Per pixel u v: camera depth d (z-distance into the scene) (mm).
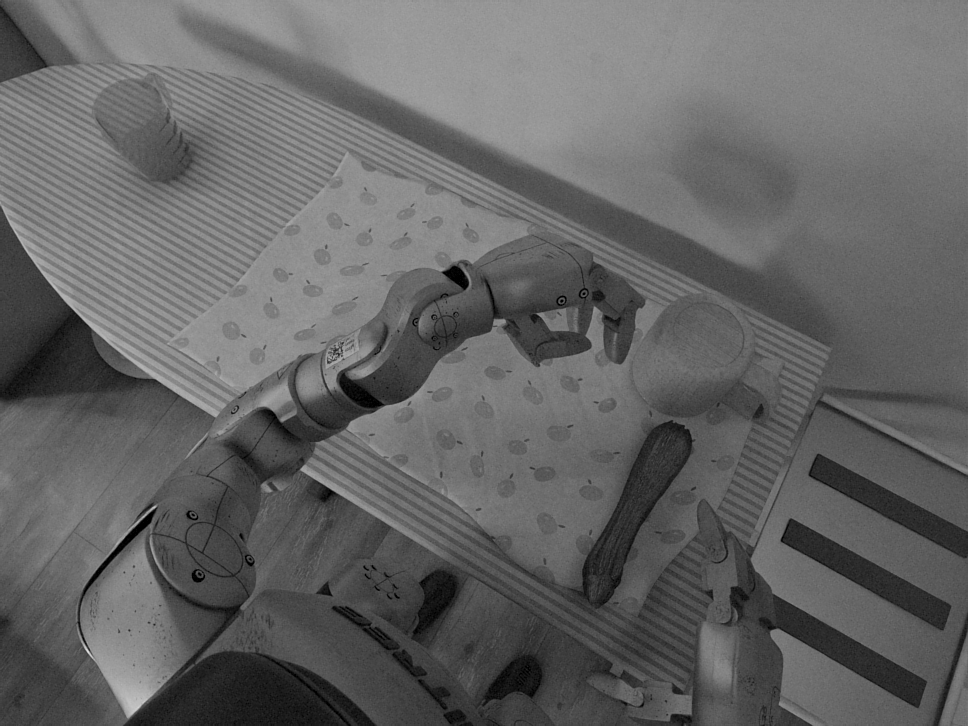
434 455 631
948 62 435
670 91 572
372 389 495
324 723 183
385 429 641
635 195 709
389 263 704
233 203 733
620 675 1337
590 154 692
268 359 667
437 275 502
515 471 626
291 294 692
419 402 650
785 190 596
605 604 585
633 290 534
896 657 593
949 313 614
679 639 574
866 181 544
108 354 1598
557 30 581
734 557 497
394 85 770
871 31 444
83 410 1566
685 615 581
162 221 725
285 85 896
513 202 732
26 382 1591
